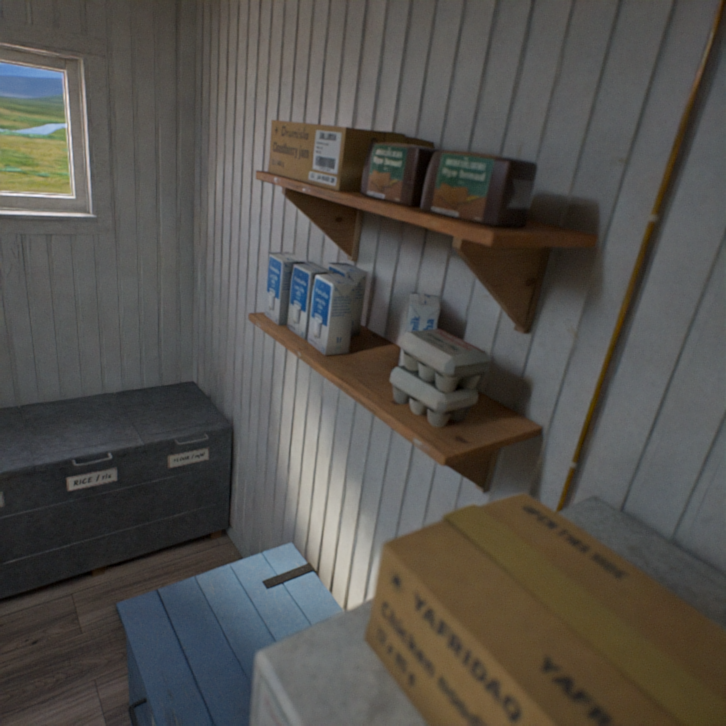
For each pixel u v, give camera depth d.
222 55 1.968
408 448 1.358
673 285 0.799
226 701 1.247
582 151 0.895
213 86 2.066
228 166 2.042
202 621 1.440
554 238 0.818
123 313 2.394
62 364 2.331
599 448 0.936
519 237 0.770
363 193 1.006
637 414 0.867
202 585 1.552
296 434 1.851
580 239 0.857
